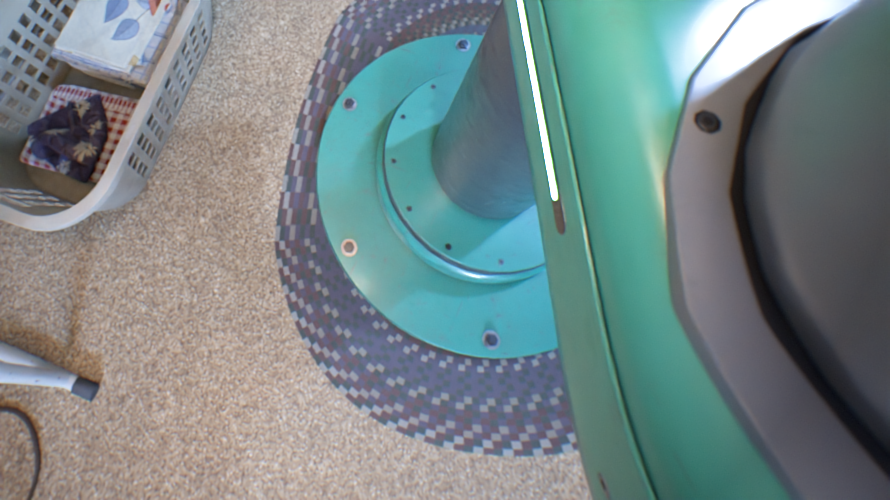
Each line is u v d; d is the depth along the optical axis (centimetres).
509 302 84.3
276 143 103.6
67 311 93.3
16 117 103.2
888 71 10.3
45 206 86.9
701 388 11.6
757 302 11.8
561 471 79.3
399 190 83.8
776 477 11.0
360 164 95.4
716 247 12.1
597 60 15.2
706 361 11.5
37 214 77.6
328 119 99.5
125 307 93.0
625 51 14.7
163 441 84.0
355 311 89.6
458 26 111.3
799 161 11.0
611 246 13.8
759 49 14.1
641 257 12.9
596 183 14.6
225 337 89.8
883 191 9.6
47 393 88.1
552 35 17.3
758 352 11.3
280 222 96.7
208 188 100.8
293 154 101.9
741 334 11.5
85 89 104.5
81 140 95.7
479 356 81.4
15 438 86.0
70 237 98.8
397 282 86.7
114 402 86.8
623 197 13.6
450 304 84.8
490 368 84.7
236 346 89.1
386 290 86.3
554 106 16.9
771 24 14.4
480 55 54.1
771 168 11.6
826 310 10.4
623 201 13.6
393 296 85.9
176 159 103.8
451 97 89.8
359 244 89.6
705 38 14.5
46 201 91.9
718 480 11.3
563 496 78.3
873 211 9.7
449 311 84.4
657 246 12.7
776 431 10.9
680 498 11.9
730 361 11.3
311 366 87.0
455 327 83.3
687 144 13.2
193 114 107.5
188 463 82.6
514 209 74.0
